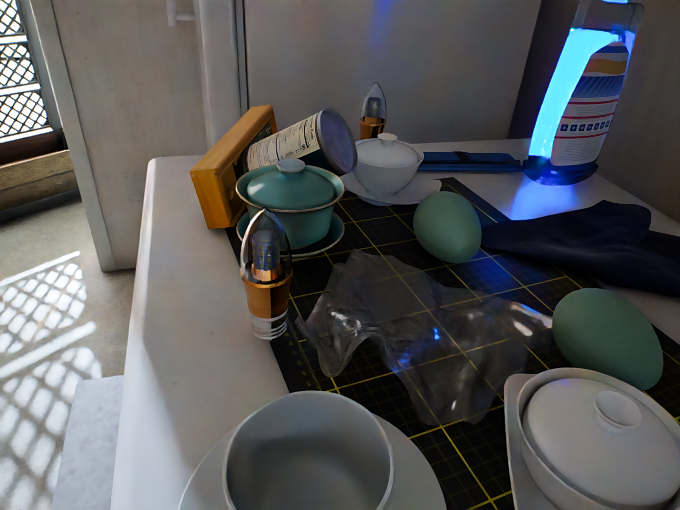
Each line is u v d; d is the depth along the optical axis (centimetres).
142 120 154.3
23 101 342.3
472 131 91.0
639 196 74.4
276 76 75.3
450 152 66.4
